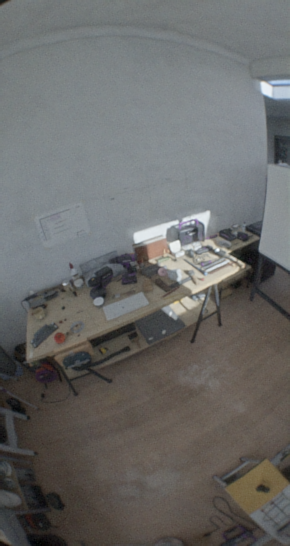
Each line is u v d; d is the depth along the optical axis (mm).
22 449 866
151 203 1653
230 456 923
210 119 1416
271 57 788
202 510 541
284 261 1558
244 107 1450
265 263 2259
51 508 461
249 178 2014
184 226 1787
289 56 606
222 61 1028
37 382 1624
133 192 1526
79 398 1500
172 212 1798
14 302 1471
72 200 1329
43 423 1240
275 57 750
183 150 1502
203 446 1050
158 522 476
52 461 920
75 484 761
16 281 1399
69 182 1247
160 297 1319
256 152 1852
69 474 839
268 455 823
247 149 1776
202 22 470
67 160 1151
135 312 1234
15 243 1255
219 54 962
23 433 1102
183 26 565
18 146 911
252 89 1330
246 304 2223
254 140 1746
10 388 1517
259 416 1147
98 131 1130
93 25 439
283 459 701
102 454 1045
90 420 1315
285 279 2455
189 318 1826
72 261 1583
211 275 1439
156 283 1447
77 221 1432
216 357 1730
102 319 1213
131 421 1308
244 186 2043
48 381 1584
